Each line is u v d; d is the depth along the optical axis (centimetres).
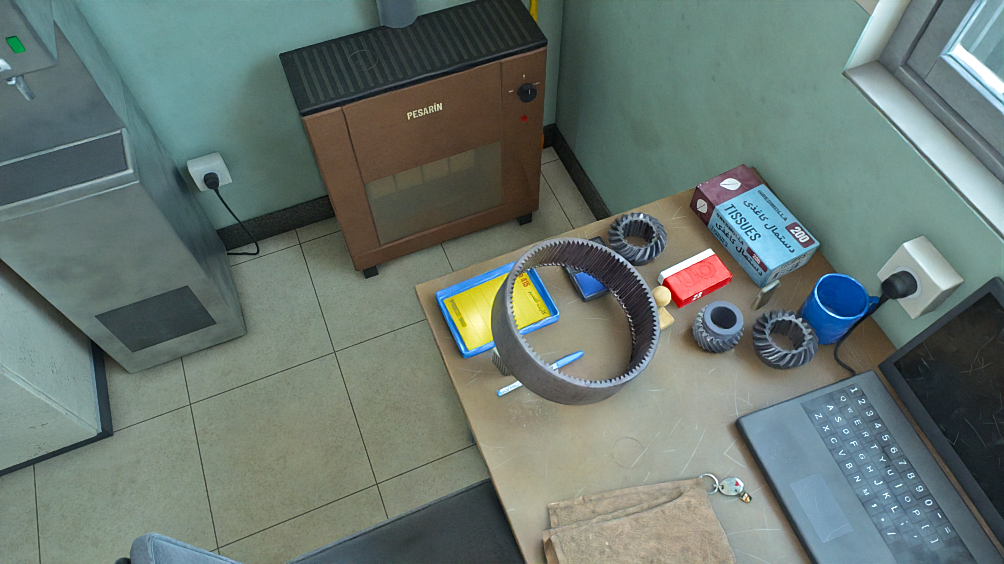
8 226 136.9
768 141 125.8
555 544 94.3
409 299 205.6
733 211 119.4
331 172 166.8
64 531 172.0
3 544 170.5
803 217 123.7
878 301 108.1
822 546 94.7
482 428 105.9
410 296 206.1
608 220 126.0
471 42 159.8
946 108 97.1
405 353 196.5
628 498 99.7
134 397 190.1
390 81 153.4
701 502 96.9
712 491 100.8
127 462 180.8
